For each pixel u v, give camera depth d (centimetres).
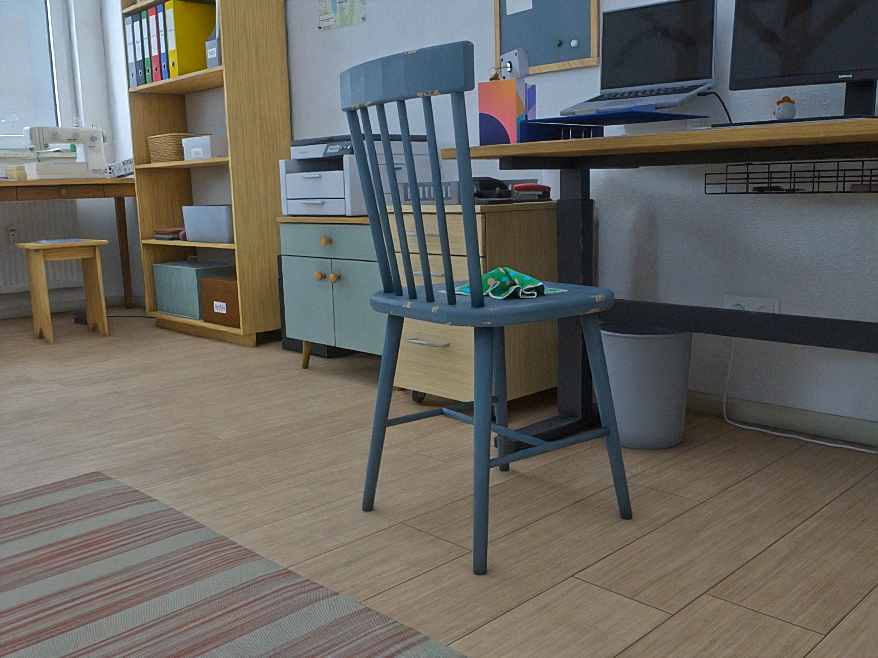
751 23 189.5
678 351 199.9
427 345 232.4
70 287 481.5
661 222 236.5
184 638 122.5
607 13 227.5
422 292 161.5
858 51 173.4
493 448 209.1
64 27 472.7
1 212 442.1
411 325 241.1
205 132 405.4
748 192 198.9
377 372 298.9
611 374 205.2
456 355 229.4
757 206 215.6
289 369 308.1
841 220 201.0
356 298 272.5
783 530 155.1
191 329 392.0
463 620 126.6
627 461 196.3
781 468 188.2
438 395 237.1
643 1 230.5
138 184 403.5
